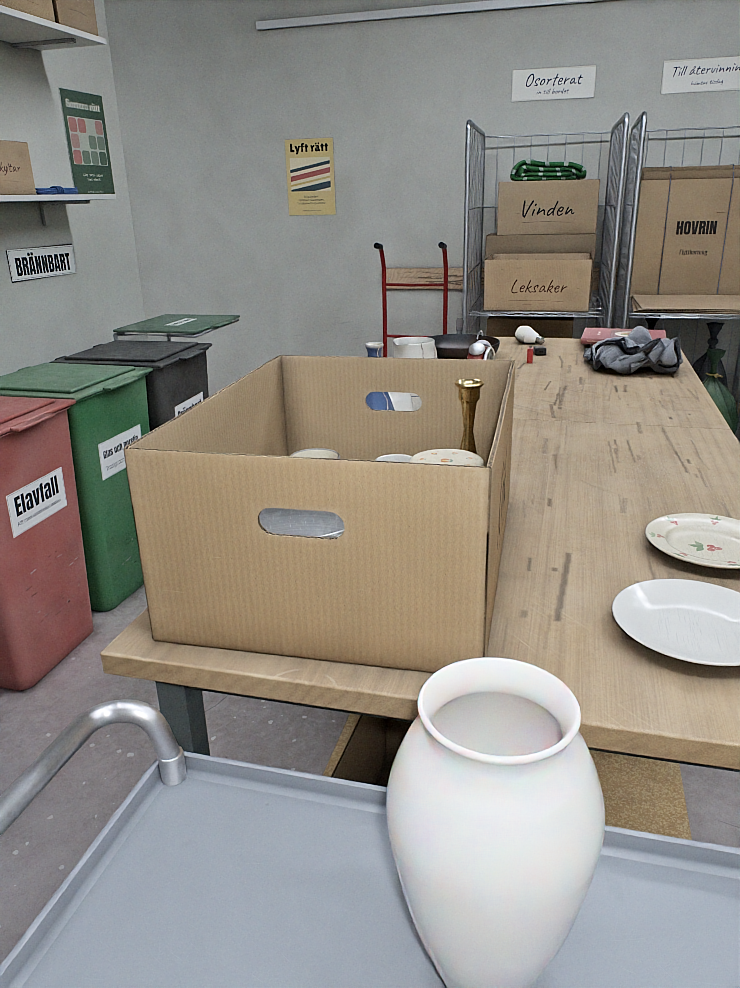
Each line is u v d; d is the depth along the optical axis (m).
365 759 1.411
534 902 0.420
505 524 1.138
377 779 1.521
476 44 3.932
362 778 1.404
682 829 1.406
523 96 3.960
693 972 0.539
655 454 1.449
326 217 4.461
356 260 4.508
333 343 4.735
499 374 1.162
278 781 0.713
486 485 0.710
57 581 2.341
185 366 2.989
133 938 0.575
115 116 3.378
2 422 2.076
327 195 4.409
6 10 2.314
